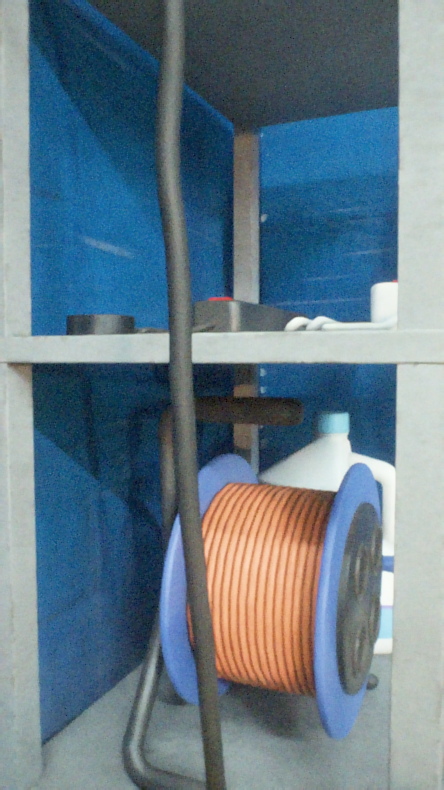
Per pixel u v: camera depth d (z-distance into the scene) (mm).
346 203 1071
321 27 677
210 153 944
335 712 500
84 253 668
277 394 1140
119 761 566
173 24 266
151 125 787
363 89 837
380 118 1041
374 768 555
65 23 629
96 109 681
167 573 519
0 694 516
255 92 848
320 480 785
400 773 383
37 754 535
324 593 466
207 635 321
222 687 621
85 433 677
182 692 543
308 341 392
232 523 553
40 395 610
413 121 361
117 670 742
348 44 715
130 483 761
